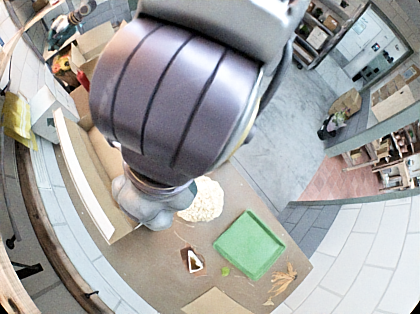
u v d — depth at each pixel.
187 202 0.193
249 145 1.751
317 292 0.427
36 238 0.209
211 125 0.052
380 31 1.239
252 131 0.085
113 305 0.289
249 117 0.059
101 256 0.473
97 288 0.301
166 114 0.050
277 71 0.068
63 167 0.558
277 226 0.647
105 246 0.499
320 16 1.606
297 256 0.609
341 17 1.285
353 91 1.755
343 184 1.845
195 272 0.523
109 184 0.547
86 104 0.675
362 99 1.811
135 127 0.054
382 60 2.460
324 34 1.592
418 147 0.917
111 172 0.602
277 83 0.070
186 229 0.590
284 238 0.632
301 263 0.597
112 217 0.407
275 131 1.872
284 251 0.611
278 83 0.070
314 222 0.978
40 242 0.210
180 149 0.057
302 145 1.889
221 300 0.485
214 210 0.540
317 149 1.923
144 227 0.563
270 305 0.502
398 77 0.676
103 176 0.538
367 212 0.566
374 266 0.271
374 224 0.453
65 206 0.462
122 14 1.782
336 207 0.885
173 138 0.055
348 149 1.525
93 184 0.427
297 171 1.758
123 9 1.698
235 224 0.622
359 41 2.001
